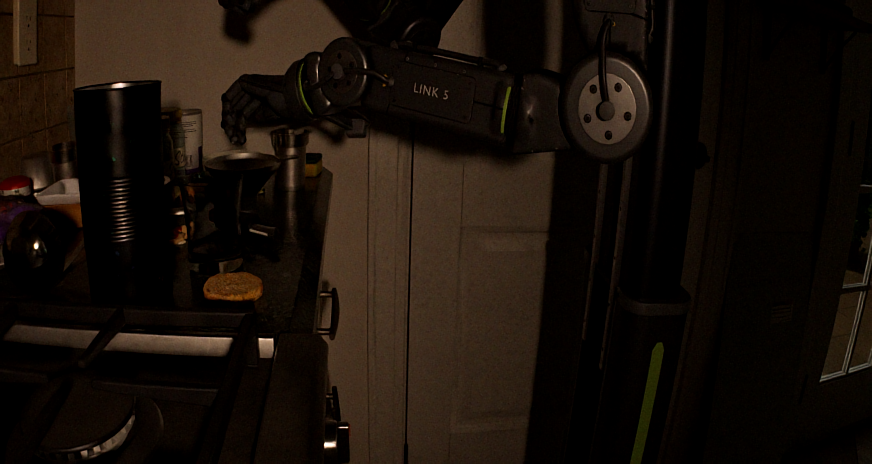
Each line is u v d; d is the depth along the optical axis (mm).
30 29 806
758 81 1333
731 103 1314
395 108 578
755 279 1457
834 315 1608
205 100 1119
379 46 574
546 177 1288
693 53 621
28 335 433
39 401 320
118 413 331
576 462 856
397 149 1198
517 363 1392
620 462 735
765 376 1510
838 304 1608
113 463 312
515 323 1363
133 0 1037
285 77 618
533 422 1447
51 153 784
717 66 1299
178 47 1082
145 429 353
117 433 321
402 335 1307
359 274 1267
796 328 1516
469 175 1256
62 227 712
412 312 1308
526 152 542
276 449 339
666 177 655
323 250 782
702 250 1422
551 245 1334
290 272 641
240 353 387
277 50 1124
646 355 695
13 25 762
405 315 1309
